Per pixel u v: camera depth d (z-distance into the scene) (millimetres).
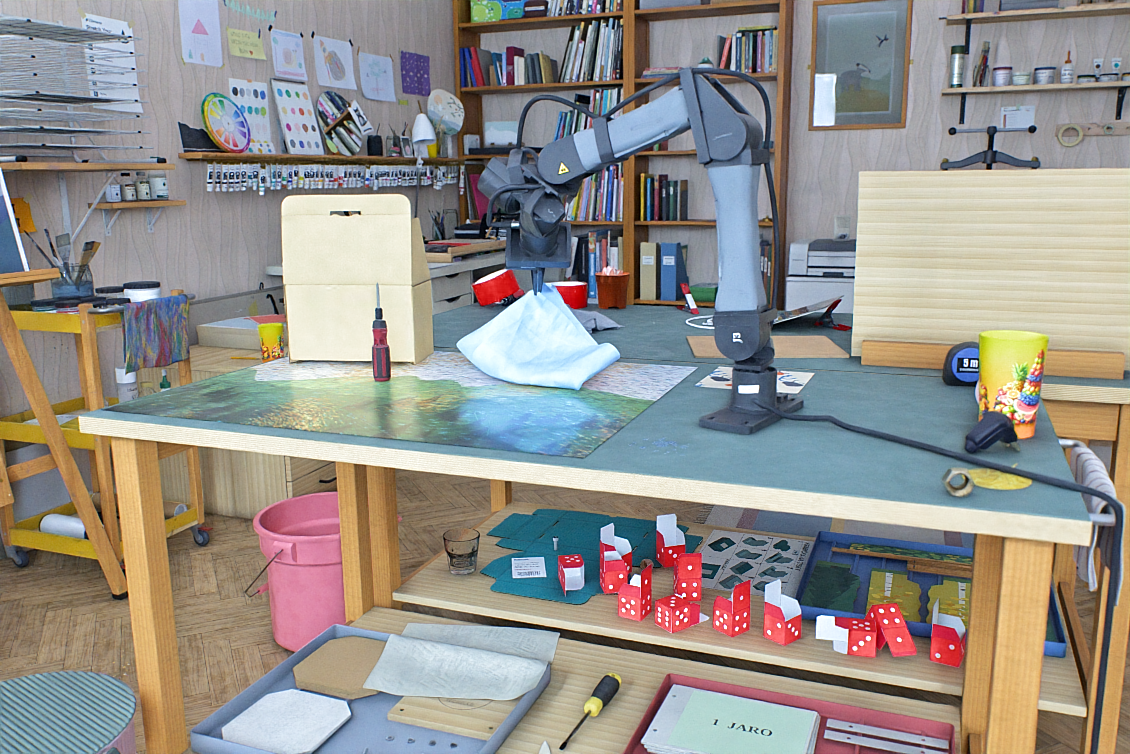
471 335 1573
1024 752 1015
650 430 1264
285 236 1698
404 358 1709
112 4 3194
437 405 1413
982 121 4725
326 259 1694
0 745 1317
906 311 1653
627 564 2171
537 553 2303
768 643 1855
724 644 1853
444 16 5266
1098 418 1536
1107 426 1533
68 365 3122
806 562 2235
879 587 2062
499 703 1626
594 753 1510
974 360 1480
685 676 1679
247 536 2994
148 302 2584
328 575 2199
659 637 1887
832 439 1211
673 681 1689
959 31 4685
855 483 1039
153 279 3436
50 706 1413
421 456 1187
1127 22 4428
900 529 2963
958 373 1490
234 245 3818
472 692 1659
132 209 3327
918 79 4792
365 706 1644
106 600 2551
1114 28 4451
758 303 1277
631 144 1311
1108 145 4550
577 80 5148
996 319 1604
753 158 1243
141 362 2576
